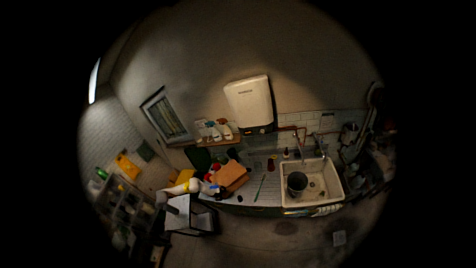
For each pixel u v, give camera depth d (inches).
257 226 53.65
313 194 37.46
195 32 20.63
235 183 40.80
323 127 34.87
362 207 30.82
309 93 28.54
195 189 23.26
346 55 14.83
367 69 13.28
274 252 38.07
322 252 26.89
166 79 33.41
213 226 55.34
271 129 31.76
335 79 21.94
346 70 18.12
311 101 30.16
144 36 18.69
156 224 53.22
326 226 37.15
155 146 71.52
